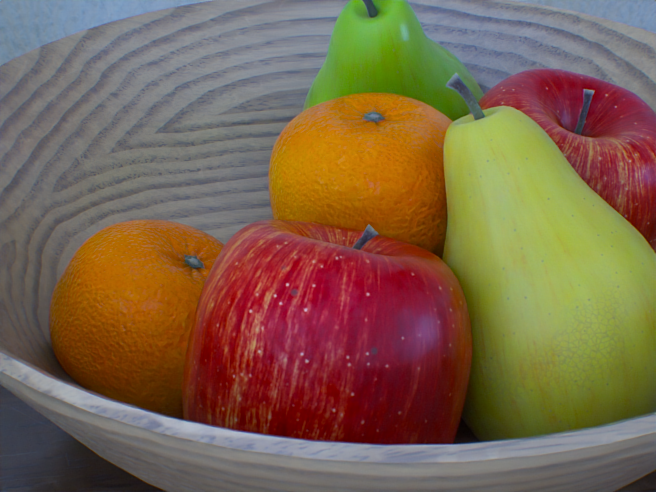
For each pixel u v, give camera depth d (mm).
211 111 470
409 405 294
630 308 320
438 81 410
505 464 254
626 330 319
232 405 295
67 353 348
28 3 559
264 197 468
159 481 300
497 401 328
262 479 265
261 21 480
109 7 567
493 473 257
